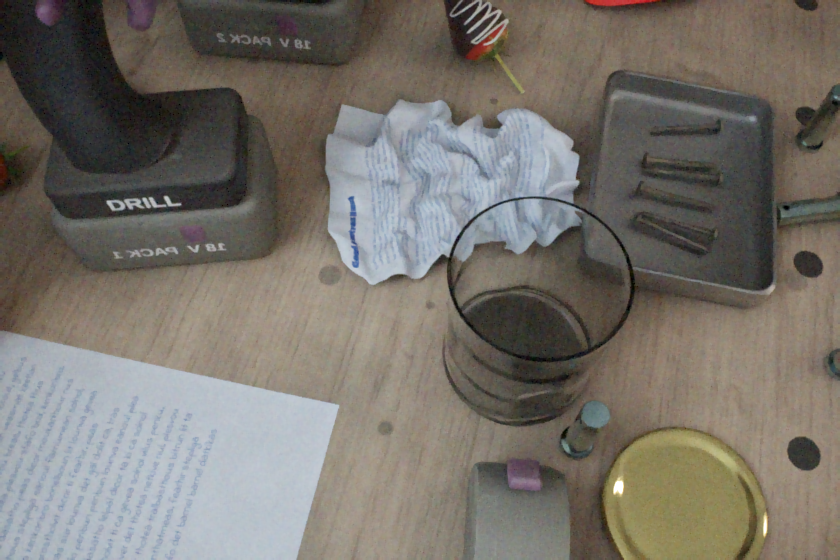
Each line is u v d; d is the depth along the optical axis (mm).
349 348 404
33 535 352
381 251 425
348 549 355
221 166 368
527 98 491
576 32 521
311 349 403
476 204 446
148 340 403
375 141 464
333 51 486
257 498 365
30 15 278
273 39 481
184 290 418
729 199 453
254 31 476
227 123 381
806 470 377
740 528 361
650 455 378
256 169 398
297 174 457
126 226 383
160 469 370
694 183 458
